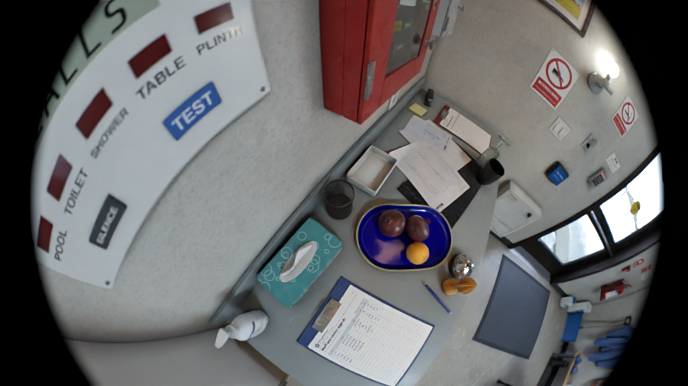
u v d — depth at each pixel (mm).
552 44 219
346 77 239
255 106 197
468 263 443
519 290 1175
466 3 376
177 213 165
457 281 425
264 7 107
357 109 282
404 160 653
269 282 399
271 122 239
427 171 631
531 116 581
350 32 171
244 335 289
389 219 468
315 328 403
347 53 202
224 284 333
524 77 471
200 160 167
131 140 60
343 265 489
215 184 207
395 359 365
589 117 259
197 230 209
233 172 227
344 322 415
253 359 361
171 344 178
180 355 174
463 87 770
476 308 1157
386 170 627
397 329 406
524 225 993
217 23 65
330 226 537
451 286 422
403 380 335
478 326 1076
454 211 565
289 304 379
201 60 78
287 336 392
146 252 130
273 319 411
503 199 1018
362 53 192
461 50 608
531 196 888
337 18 160
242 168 239
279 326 403
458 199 586
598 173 324
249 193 282
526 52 367
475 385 787
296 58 197
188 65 72
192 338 252
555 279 1078
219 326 386
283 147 296
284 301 381
